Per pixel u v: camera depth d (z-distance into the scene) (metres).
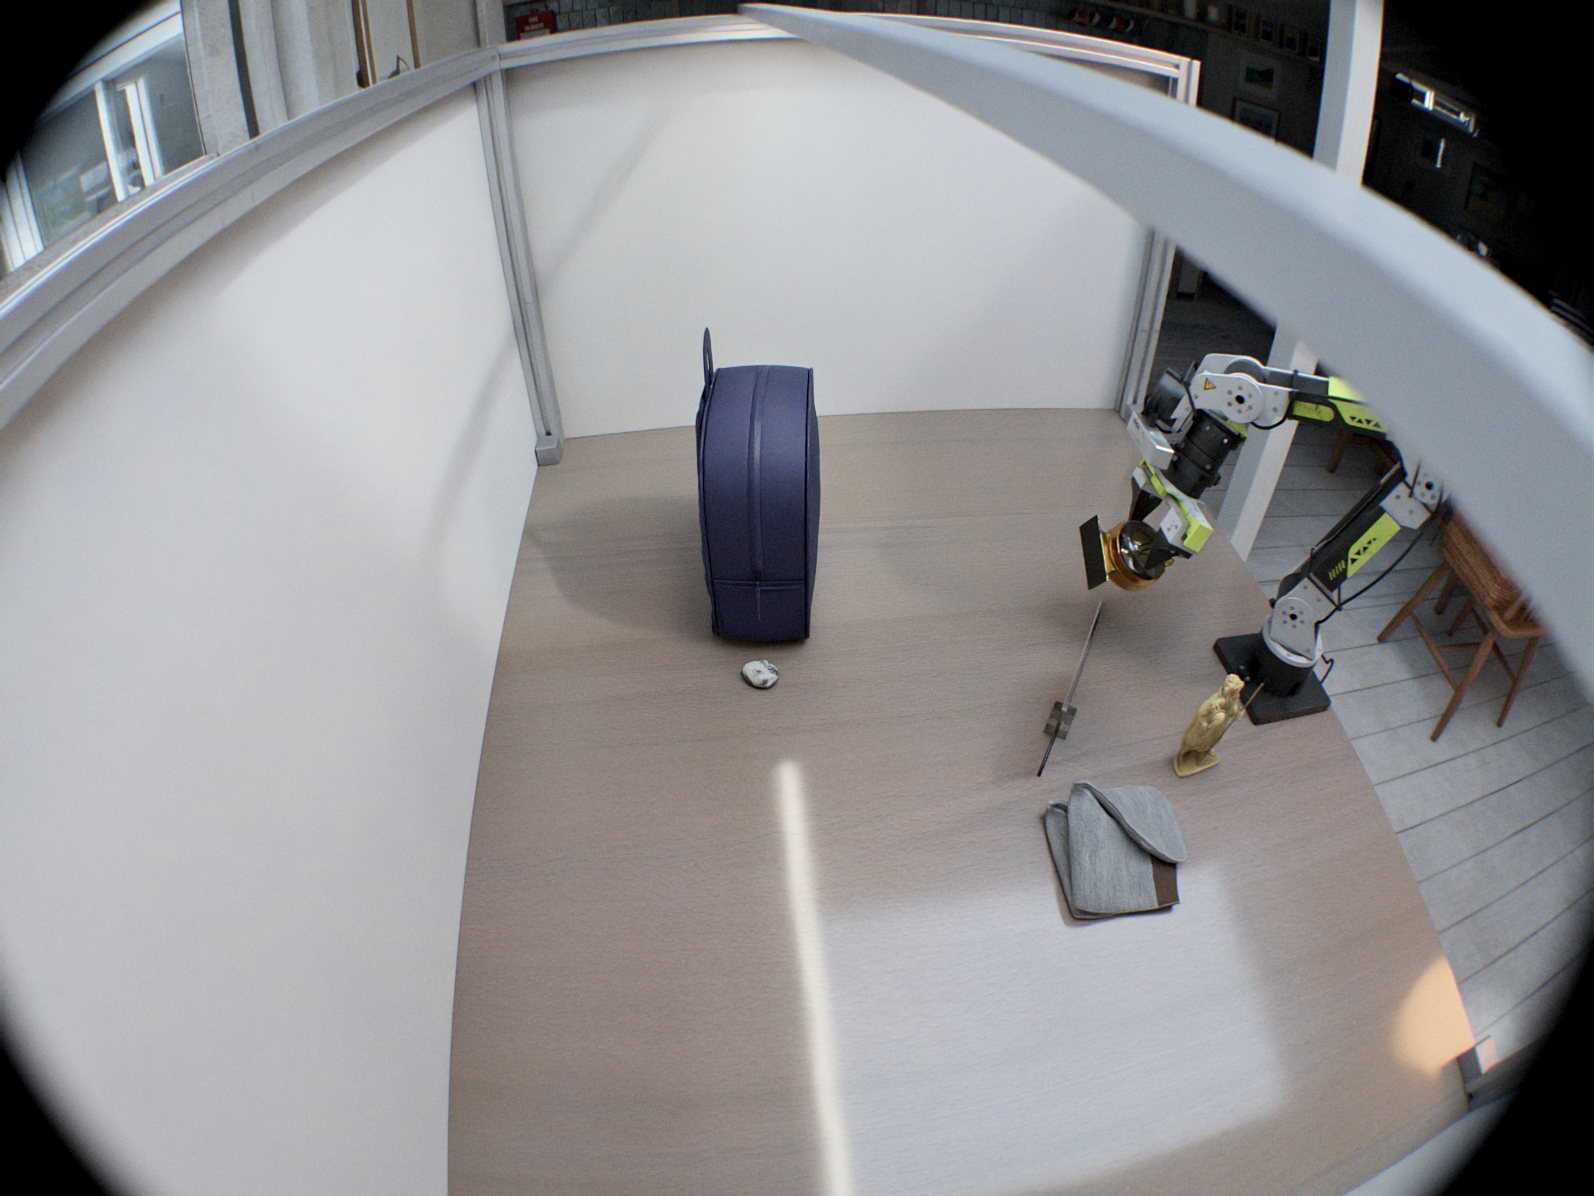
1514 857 1.367
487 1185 0.548
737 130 1.028
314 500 0.539
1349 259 0.056
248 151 0.339
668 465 1.307
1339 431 2.850
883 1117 0.606
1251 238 0.072
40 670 0.236
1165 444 0.799
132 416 0.311
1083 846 0.747
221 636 0.403
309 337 0.521
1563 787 1.474
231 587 0.418
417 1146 0.515
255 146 0.346
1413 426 0.053
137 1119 0.221
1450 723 1.719
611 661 1.006
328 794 0.522
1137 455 1.314
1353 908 0.690
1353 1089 0.538
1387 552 2.267
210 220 0.315
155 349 0.326
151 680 0.327
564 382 1.303
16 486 0.221
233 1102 0.306
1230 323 3.601
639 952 0.732
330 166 0.518
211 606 0.394
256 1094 0.332
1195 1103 0.573
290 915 0.434
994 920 0.743
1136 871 0.744
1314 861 0.742
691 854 0.811
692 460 1.315
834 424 1.383
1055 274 1.228
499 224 1.052
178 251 0.291
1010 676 0.969
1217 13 2.839
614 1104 0.618
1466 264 0.058
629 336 1.258
